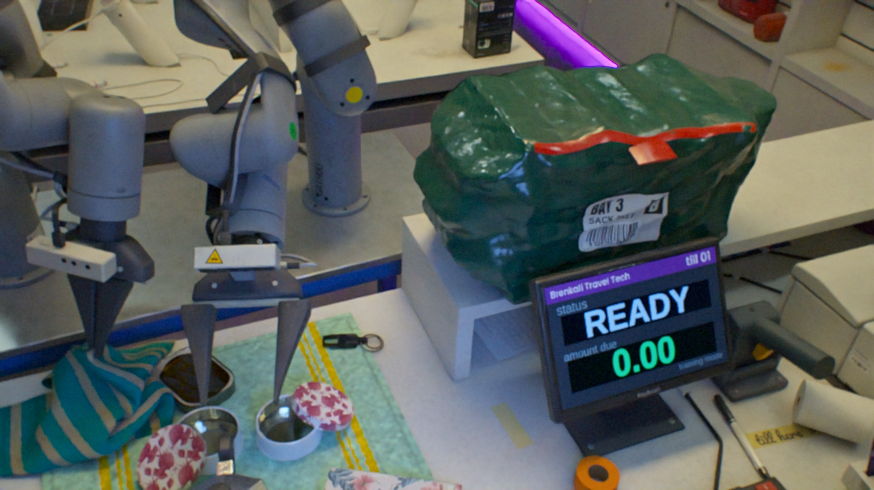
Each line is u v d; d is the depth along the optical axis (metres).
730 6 2.994
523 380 1.114
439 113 1.006
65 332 1.156
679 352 0.990
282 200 0.969
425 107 1.755
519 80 1.016
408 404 1.070
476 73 1.755
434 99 1.766
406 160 1.566
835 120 2.619
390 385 1.094
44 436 0.972
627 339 0.962
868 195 1.270
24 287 1.226
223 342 1.144
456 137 0.962
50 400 1.043
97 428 0.961
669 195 0.999
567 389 0.939
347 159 1.358
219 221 0.931
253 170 0.919
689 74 1.065
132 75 1.636
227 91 0.894
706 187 1.001
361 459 0.992
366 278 1.341
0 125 0.846
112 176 0.892
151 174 1.481
